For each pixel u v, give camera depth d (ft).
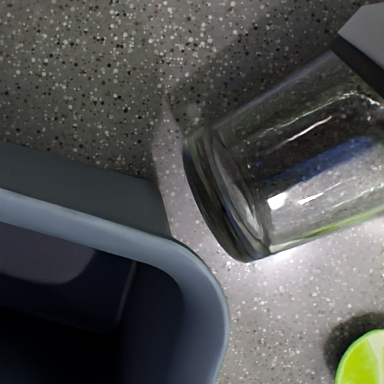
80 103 1.380
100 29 1.346
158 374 1.110
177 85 1.376
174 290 1.138
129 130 1.395
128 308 1.432
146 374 1.162
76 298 1.464
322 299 1.490
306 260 1.468
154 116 1.389
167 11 1.341
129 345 1.323
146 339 1.203
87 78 1.368
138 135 1.398
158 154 1.408
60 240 1.433
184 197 1.430
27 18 1.338
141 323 1.254
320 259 1.469
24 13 1.335
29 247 1.435
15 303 1.462
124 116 1.388
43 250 1.437
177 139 1.401
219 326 0.997
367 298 1.493
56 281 1.454
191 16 1.345
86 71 1.365
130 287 1.454
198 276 0.982
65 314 1.471
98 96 1.377
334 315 1.500
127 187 1.330
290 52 1.365
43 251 1.437
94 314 1.473
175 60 1.364
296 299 1.489
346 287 1.485
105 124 1.391
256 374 1.529
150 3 1.337
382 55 0.254
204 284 0.985
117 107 1.383
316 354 1.521
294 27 1.354
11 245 1.433
